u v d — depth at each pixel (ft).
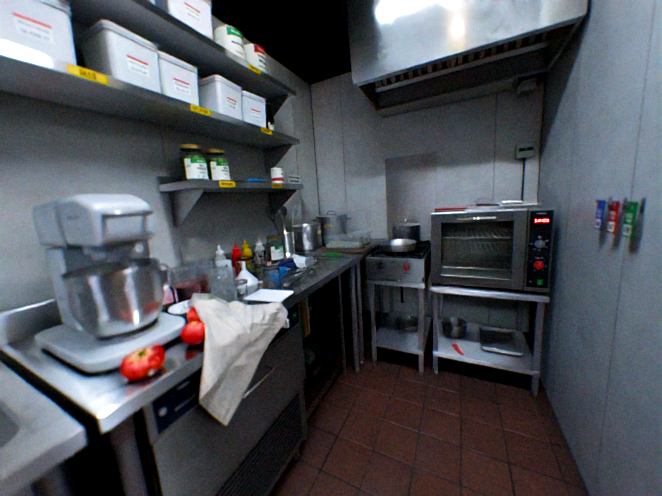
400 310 8.164
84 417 1.744
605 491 3.138
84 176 3.335
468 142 6.540
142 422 2.025
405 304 8.054
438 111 6.726
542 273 4.761
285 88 5.567
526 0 3.871
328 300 9.101
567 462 3.946
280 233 6.541
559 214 4.741
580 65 3.991
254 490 3.179
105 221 2.023
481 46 4.281
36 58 2.311
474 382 5.739
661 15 2.374
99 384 1.952
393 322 7.387
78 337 2.453
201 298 3.155
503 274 5.474
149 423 2.023
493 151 6.333
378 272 5.995
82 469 3.063
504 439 4.394
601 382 3.264
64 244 2.279
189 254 4.647
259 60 5.110
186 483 2.308
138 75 3.144
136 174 3.869
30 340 2.770
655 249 2.400
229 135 4.964
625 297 2.821
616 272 2.990
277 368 3.448
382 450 4.343
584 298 3.743
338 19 7.483
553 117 5.136
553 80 5.171
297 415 4.015
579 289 3.904
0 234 2.733
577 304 3.961
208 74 4.700
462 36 4.326
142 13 3.170
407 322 7.294
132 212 2.065
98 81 2.706
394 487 3.776
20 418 1.668
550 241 4.625
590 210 3.613
